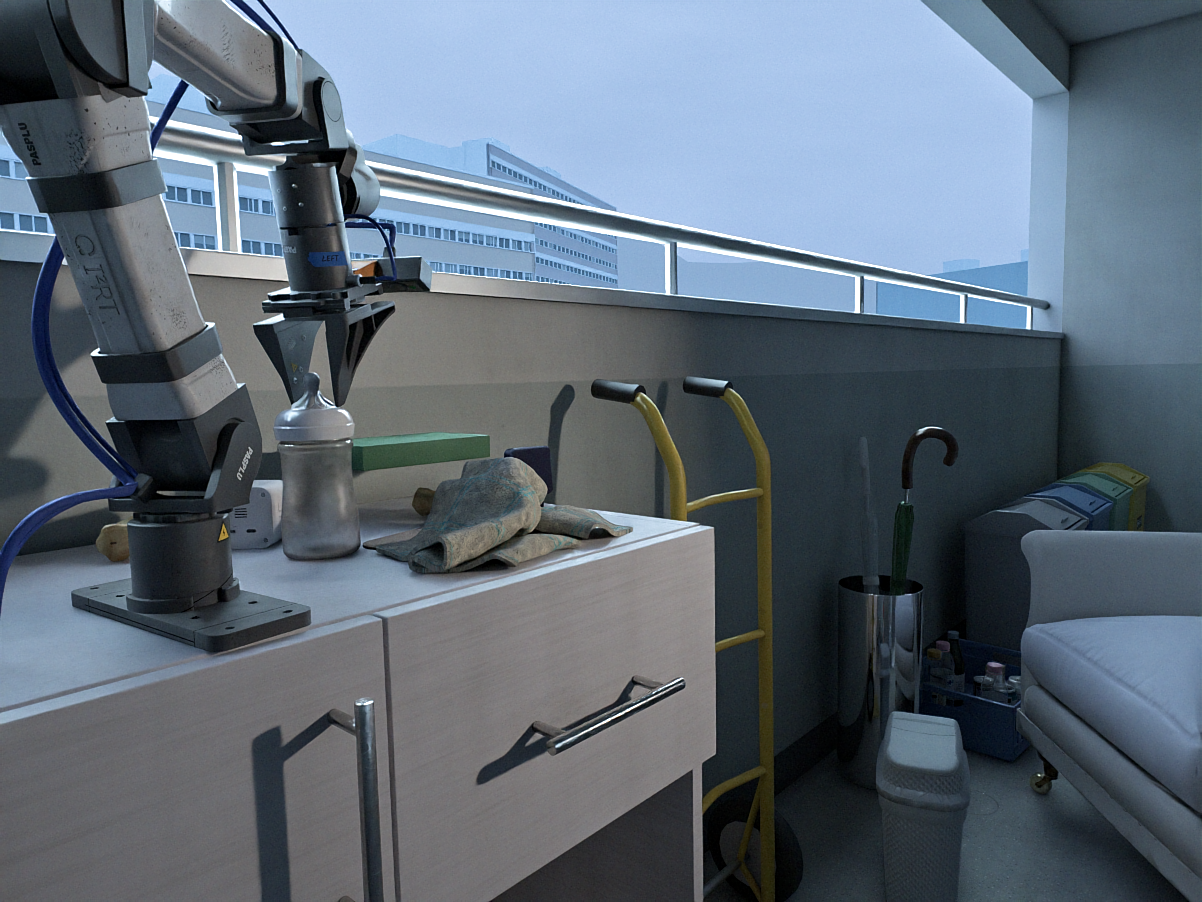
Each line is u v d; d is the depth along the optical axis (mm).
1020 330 3240
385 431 1074
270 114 634
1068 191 3717
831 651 2109
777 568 1876
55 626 538
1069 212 3721
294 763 501
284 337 724
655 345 1497
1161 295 3514
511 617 632
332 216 708
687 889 884
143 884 439
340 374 718
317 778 513
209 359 541
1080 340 3734
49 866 405
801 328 1910
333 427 709
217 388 544
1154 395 3561
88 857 418
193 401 523
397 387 1084
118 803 428
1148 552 1758
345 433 721
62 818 408
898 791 1449
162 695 442
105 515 830
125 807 430
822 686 2079
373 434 1060
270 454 957
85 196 460
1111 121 3584
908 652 1897
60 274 791
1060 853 1667
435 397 1132
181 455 537
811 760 2051
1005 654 2450
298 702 501
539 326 1275
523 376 1254
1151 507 3603
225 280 909
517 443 1251
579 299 1326
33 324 523
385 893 556
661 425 1218
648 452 1496
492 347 1205
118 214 472
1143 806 1384
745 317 1725
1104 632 1613
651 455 1503
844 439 2110
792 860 1465
